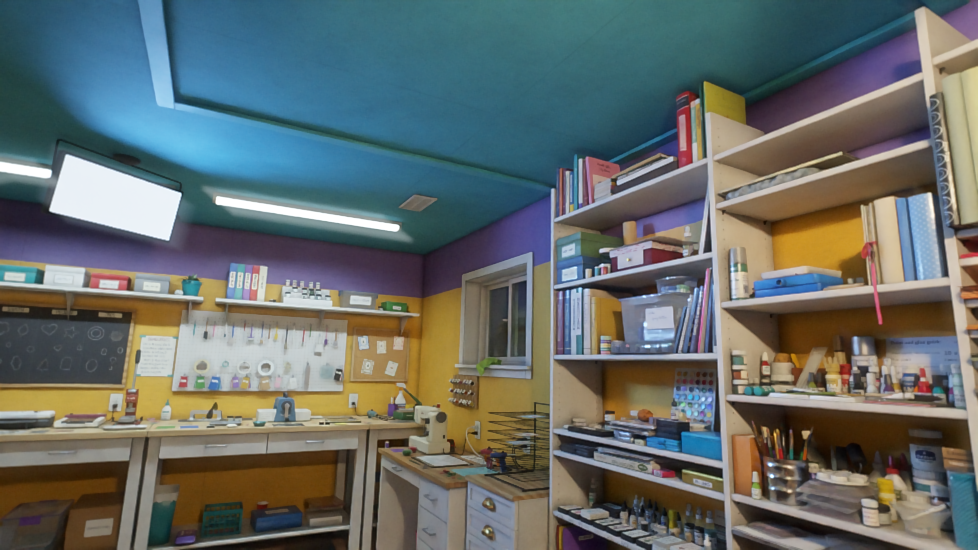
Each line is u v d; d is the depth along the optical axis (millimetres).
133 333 3632
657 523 1987
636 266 2012
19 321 3340
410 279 4687
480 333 3899
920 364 1373
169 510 3195
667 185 1940
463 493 2664
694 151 1790
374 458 3708
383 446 4359
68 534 2953
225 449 3256
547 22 1525
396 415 4081
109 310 3570
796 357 1677
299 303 3981
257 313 4035
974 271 1137
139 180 2667
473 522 2539
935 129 1128
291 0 1461
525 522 2233
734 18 1487
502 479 2547
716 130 1728
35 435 2823
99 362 3509
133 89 1969
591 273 2232
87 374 3469
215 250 3955
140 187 2677
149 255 3744
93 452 2941
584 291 2232
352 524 3574
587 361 2449
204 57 1748
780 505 1389
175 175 2883
